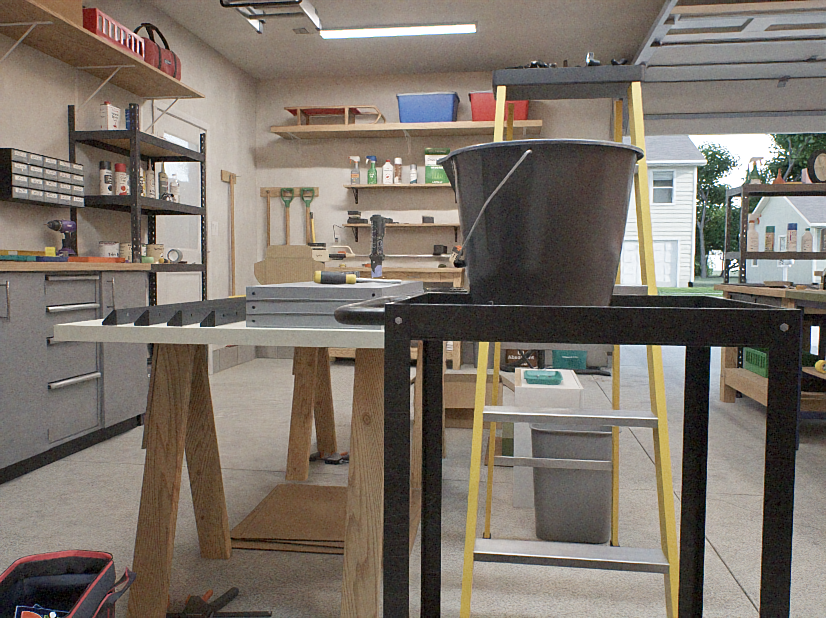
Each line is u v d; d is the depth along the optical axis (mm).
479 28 5310
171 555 1802
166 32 5059
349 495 1758
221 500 2129
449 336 943
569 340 922
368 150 6674
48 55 3792
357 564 1718
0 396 2814
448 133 6427
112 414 3602
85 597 1464
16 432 2907
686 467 1324
